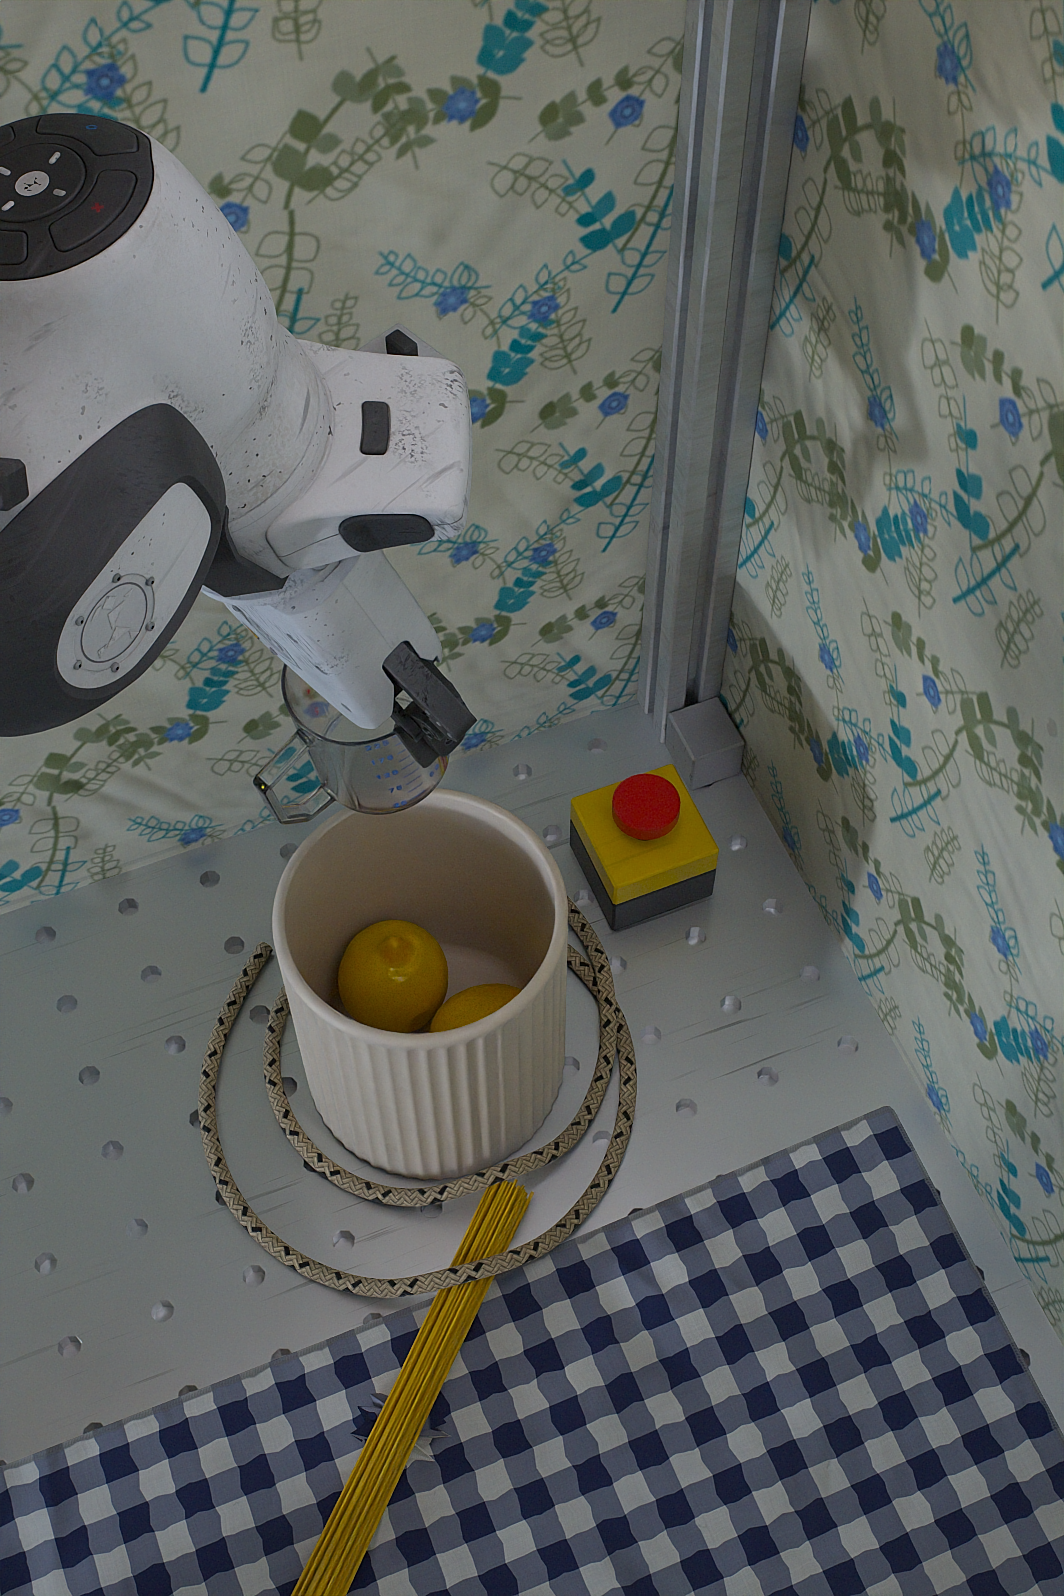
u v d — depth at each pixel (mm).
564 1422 1017
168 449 574
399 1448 990
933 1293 1054
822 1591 970
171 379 579
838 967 1163
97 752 1093
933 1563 978
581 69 842
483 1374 1030
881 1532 986
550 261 927
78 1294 1055
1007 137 703
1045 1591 970
